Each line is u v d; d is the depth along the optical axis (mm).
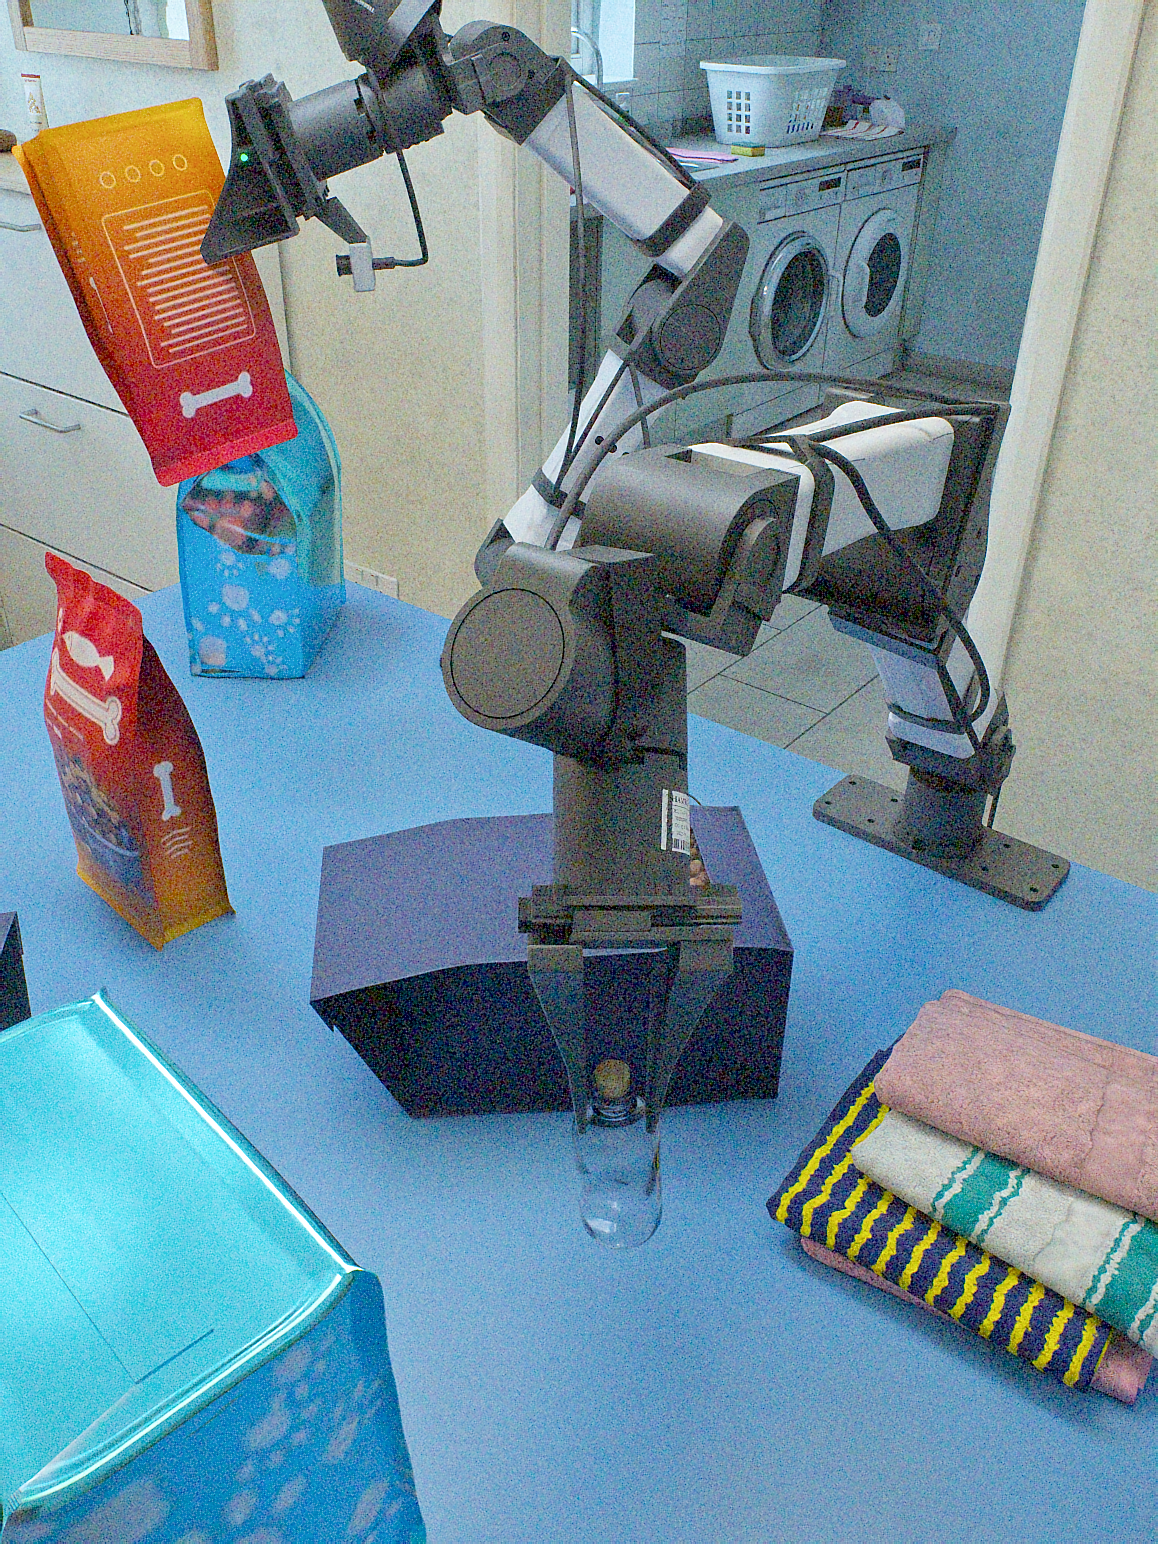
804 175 4274
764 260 4265
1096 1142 707
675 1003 517
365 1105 815
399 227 2034
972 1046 781
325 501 1249
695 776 1140
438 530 2269
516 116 975
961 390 5153
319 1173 769
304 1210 405
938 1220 699
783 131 4307
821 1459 629
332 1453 408
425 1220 742
